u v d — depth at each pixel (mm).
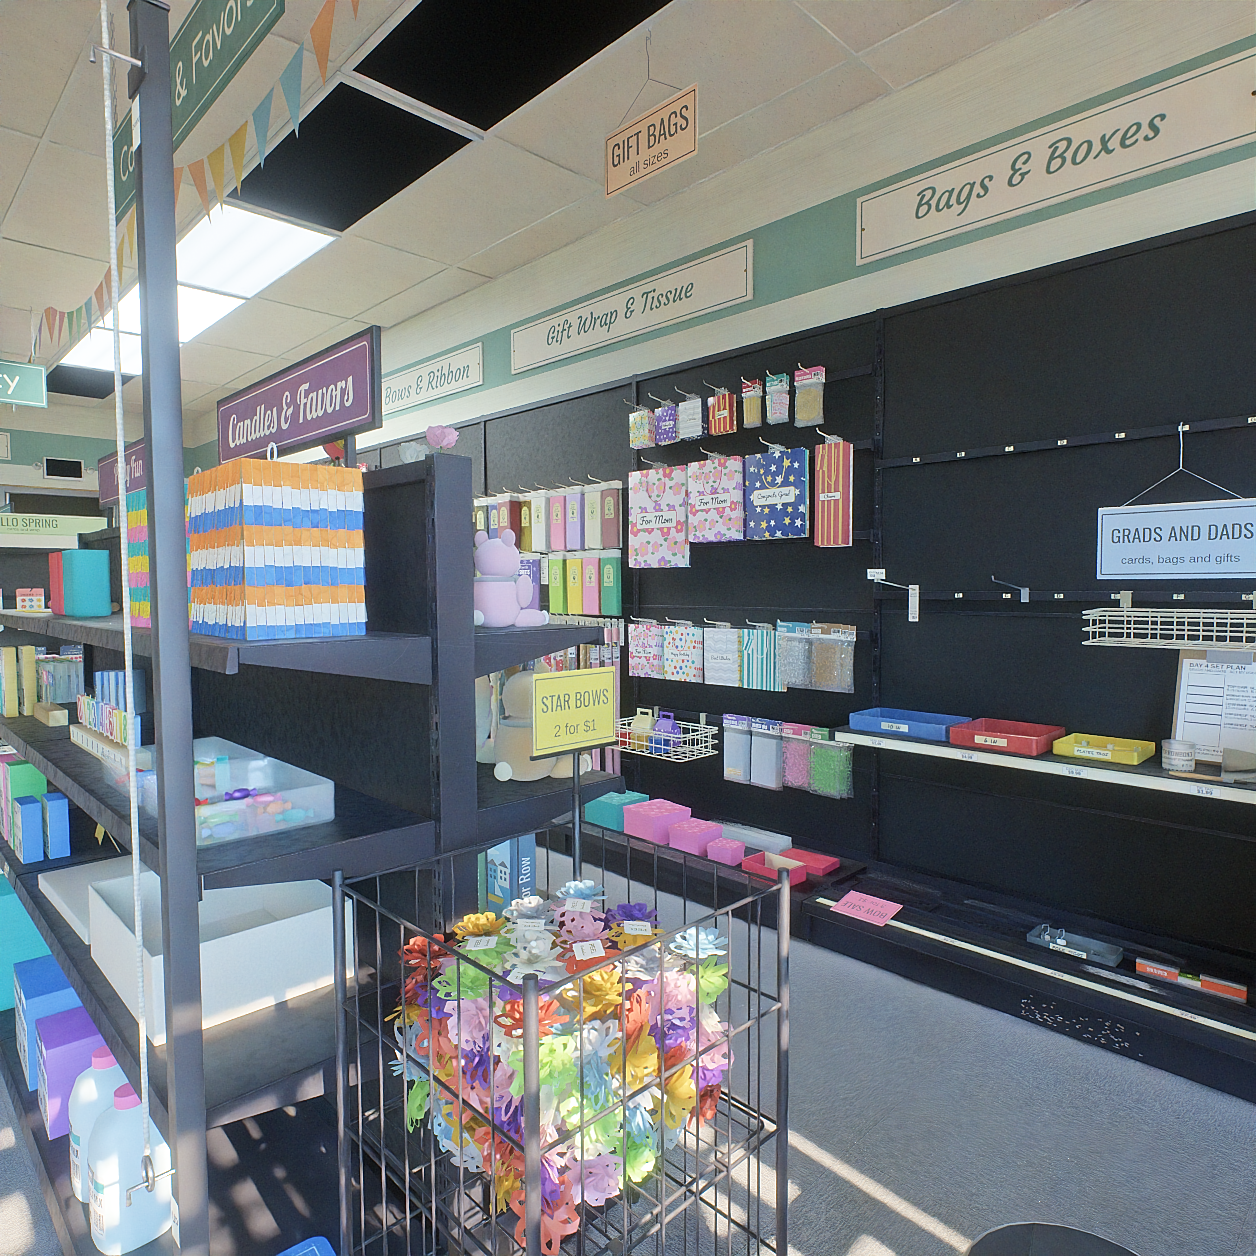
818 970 2474
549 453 4196
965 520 2674
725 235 3430
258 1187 1390
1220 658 2179
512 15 2455
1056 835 2512
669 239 3655
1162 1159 1657
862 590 2952
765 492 3121
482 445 4600
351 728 1482
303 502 1170
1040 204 2535
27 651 2260
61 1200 1363
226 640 1126
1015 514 2561
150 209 879
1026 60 2558
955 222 2725
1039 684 2530
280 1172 1425
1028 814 2569
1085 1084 1906
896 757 2883
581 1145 826
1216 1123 1766
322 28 2122
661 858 3071
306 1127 1543
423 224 3916
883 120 2906
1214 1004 1975
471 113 2964
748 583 3318
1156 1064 1958
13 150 3235
